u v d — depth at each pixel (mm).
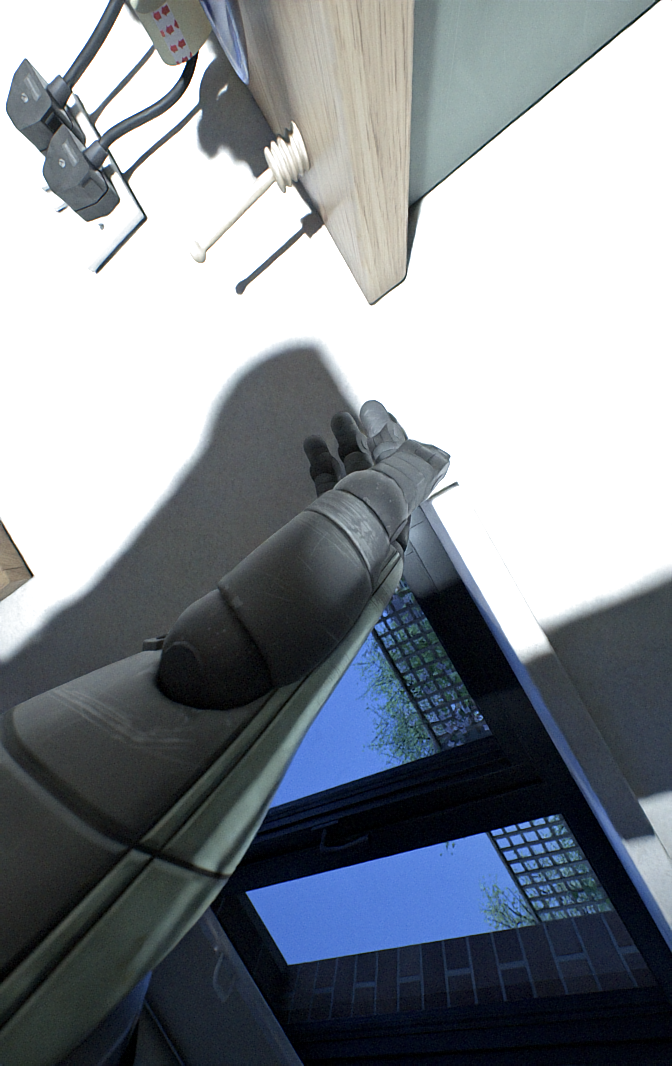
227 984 471
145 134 238
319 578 57
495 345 209
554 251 195
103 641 318
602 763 207
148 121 217
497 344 208
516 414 212
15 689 357
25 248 274
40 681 346
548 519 216
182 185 238
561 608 222
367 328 224
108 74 238
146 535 289
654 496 201
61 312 275
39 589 327
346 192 140
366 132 116
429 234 208
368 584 66
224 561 275
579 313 196
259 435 252
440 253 208
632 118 178
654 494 201
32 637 339
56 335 280
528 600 226
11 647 348
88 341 274
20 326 286
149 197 244
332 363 232
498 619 209
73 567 313
